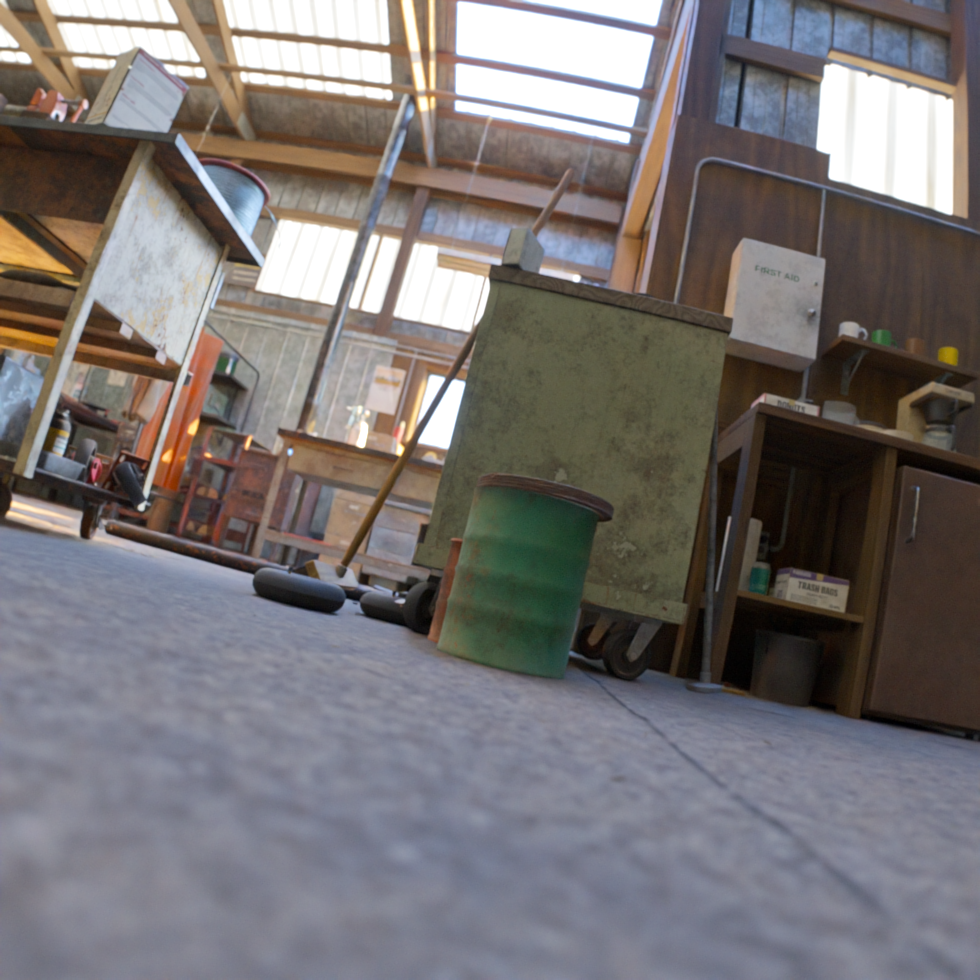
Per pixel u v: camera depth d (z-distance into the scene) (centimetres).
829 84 320.7
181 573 158.6
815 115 315.6
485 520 131.4
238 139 732.5
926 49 324.1
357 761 39.6
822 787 64.3
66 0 634.1
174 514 659.1
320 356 606.9
